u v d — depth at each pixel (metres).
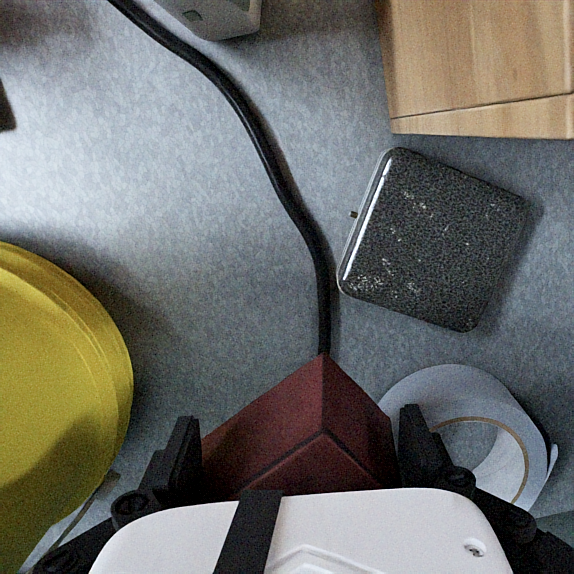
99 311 0.281
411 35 0.188
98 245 0.273
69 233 0.269
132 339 0.292
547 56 0.089
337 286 0.299
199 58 0.245
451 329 0.299
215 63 0.254
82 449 0.244
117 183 0.265
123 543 0.117
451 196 0.272
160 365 0.299
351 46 0.260
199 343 0.298
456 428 0.342
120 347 0.290
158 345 0.295
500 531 0.151
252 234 0.283
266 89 0.261
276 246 0.287
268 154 0.263
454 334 0.320
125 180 0.265
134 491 0.152
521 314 0.322
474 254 0.284
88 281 0.278
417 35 0.179
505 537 0.151
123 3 0.234
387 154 0.262
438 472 0.169
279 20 0.252
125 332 0.290
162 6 0.172
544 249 0.310
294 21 0.253
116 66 0.248
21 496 0.195
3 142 0.251
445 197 0.271
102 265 0.277
